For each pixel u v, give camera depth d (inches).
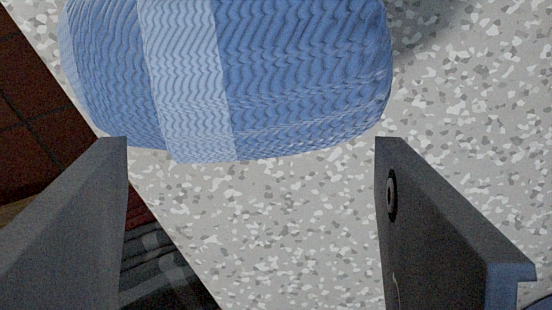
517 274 3.07
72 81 8.58
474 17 9.64
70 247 4.00
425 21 9.67
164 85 7.85
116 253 5.36
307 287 12.73
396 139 5.74
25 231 3.45
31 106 55.45
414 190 4.43
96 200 4.67
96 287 4.66
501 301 3.08
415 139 10.84
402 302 4.78
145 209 50.93
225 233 11.91
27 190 60.43
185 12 7.64
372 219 11.79
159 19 7.68
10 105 55.46
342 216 11.74
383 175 5.47
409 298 4.57
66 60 8.51
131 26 7.85
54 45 9.77
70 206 4.00
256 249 12.14
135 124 8.32
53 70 10.05
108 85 8.06
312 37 7.73
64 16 8.45
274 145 8.54
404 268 4.72
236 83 7.84
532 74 10.19
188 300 48.80
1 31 51.56
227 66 7.77
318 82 7.93
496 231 3.49
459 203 3.96
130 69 7.93
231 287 12.69
